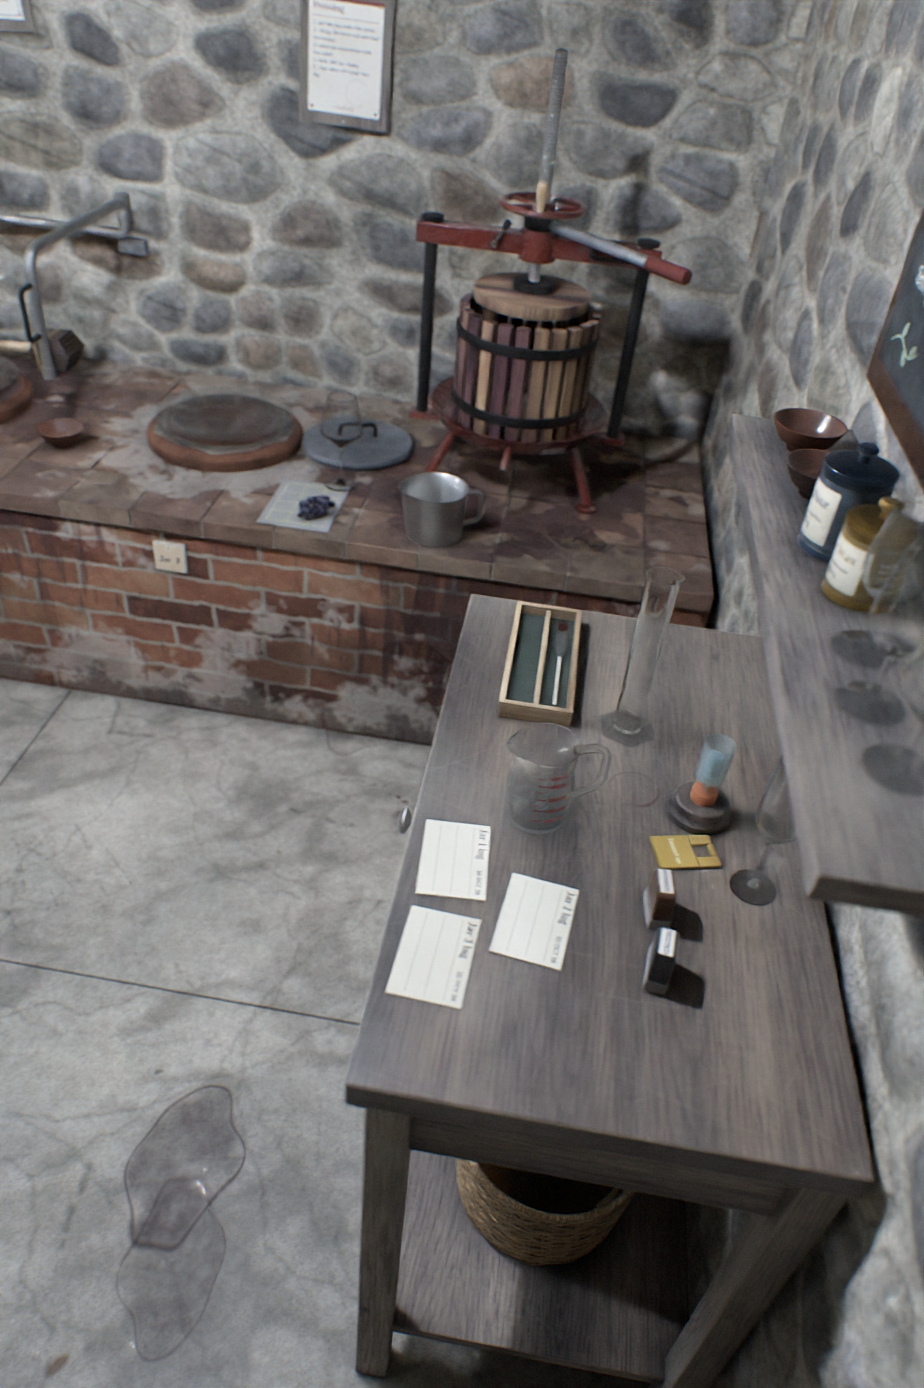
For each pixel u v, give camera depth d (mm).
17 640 2704
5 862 2287
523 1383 1557
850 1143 985
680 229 2642
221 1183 1760
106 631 2637
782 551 1126
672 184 2569
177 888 2268
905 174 1437
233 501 2450
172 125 2664
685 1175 1051
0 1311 1577
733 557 2264
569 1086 1009
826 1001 1116
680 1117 992
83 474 2498
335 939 2192
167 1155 1791
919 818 795
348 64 2494
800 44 2343
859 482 1048
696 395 2900
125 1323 1578
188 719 2730
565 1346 1456
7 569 2556
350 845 2414
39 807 2429
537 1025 1062
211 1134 1828
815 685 927
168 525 2384
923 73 1421
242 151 2669
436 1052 1027
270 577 2449
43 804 2438
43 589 2579
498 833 1279
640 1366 1444
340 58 2488
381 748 2700
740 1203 1071
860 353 1490
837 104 1945
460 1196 1598
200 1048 1961
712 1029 1075
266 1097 1892
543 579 2323
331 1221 1724
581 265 2736
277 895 2276
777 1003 1108
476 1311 1483
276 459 2614
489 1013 1068
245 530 2360
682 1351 1362
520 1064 1024
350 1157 1815
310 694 2669
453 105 2539
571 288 2398
